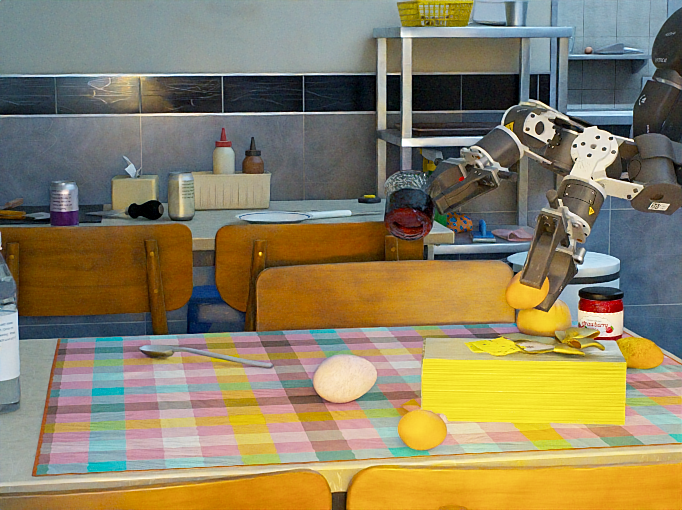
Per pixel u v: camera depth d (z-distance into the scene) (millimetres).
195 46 4235
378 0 4303
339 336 2102
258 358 1957
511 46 4392
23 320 4267
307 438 1563
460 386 1623
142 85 4220
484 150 1918
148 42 4211
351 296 2404
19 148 4189
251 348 2021
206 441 1552
